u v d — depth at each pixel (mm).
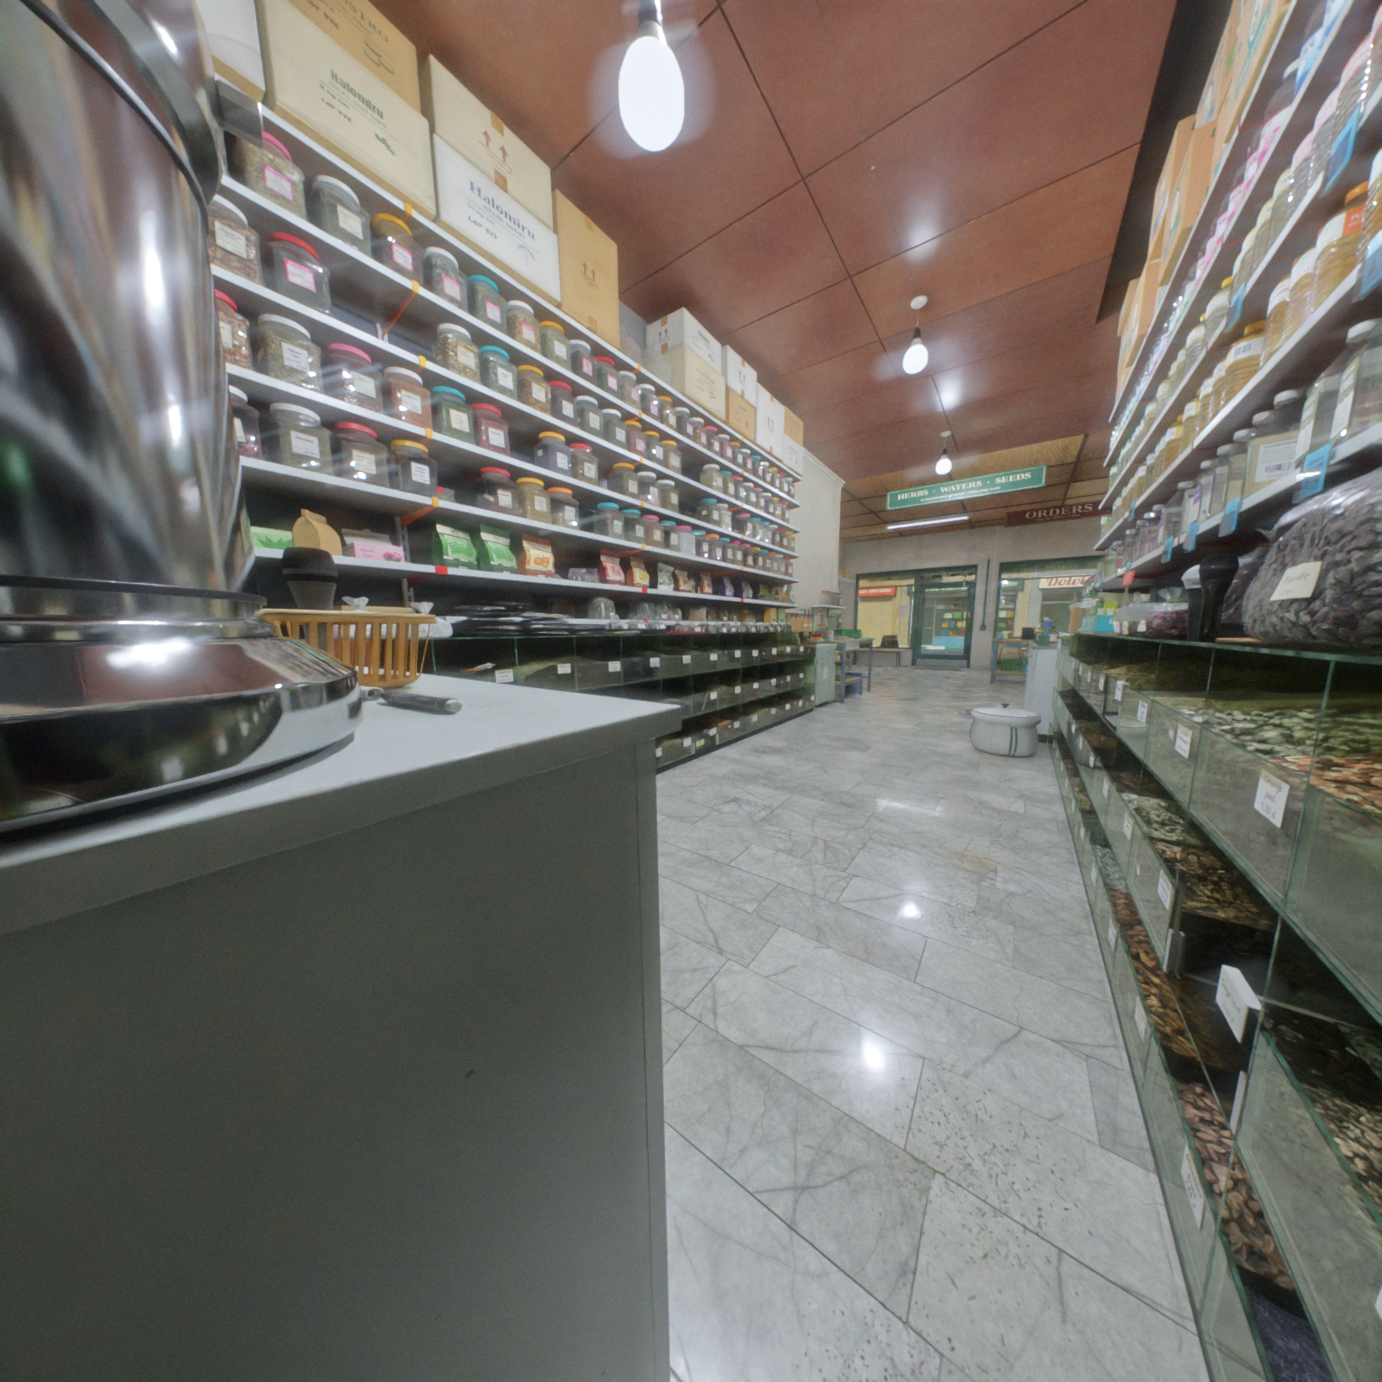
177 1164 128
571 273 1836
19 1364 109
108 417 128
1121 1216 586
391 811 155
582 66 1432
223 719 132
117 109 131
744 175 1778
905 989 956
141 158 137
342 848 154
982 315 2581
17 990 105
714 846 1590
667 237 2057
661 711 271
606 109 1550
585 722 236
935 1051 816
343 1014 159
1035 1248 557
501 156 1551
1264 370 845
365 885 161
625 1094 291
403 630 363
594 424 2025
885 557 9044
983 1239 565
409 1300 186
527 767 198
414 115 1340
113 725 111
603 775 252
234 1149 138
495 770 186
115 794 112
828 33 1355
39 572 117
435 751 181
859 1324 496
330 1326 163
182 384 148
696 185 1817
